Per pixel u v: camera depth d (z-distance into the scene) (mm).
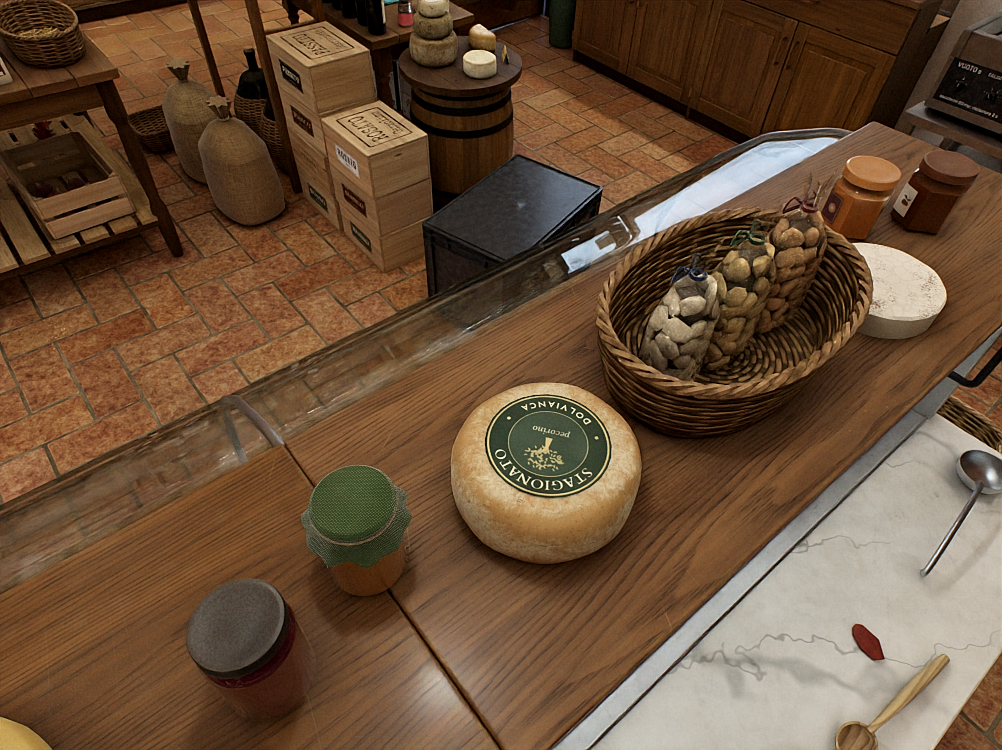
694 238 701
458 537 533
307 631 480
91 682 454
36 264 2461
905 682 866
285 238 2900
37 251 2458
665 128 3665
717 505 561
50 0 2311
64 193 2428
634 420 620
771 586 947
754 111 3384
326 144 2600
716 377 651
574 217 2381
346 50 2519
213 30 4348
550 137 3564
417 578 509
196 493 554
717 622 907
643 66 3795
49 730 435
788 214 627
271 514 543
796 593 941
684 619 496
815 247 627
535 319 709
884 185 761
